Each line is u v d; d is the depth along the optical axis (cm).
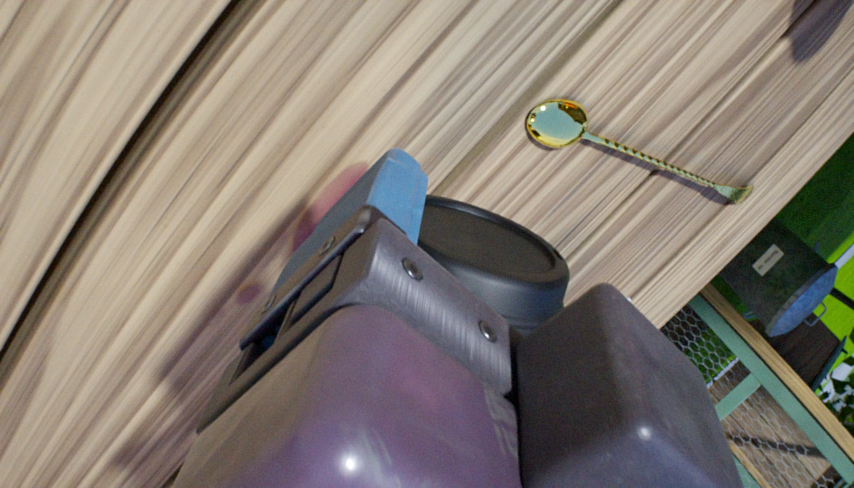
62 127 17.9
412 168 15.3
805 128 48.9
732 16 32.1
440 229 18.4
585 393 8.7
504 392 10.3
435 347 9.4
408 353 8.7
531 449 8.8
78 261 21.8
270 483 7.2
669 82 33.4
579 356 9.4
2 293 20.6
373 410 7.4
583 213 38.5
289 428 7.3
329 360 8.1
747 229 58.1
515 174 32.0
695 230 50.7
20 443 26.5
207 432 10.3
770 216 59.6
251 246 25.9
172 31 17.8
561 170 33.9
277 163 23.6
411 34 22.6
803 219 352.7
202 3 17.7
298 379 8.2
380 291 9.5
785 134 47.5
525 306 16.5
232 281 26.8
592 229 40.6
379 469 7.0
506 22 24.4
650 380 8.6
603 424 8.0
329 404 7.3
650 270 51.4
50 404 25.8
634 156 35.3
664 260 51.5
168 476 35.3
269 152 23.0
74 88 17.2
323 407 7.3
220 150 21.8
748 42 34.8
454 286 11.2
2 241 19.2
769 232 246.4
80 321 23.6
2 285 20.4
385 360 8.2
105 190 21.7
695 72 34.0
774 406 291.4
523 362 10.5
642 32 29.1
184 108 20.0
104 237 21.6
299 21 19.9
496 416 9.2
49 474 29.2
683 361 10.6
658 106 34.5
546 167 32.9
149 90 18.7
